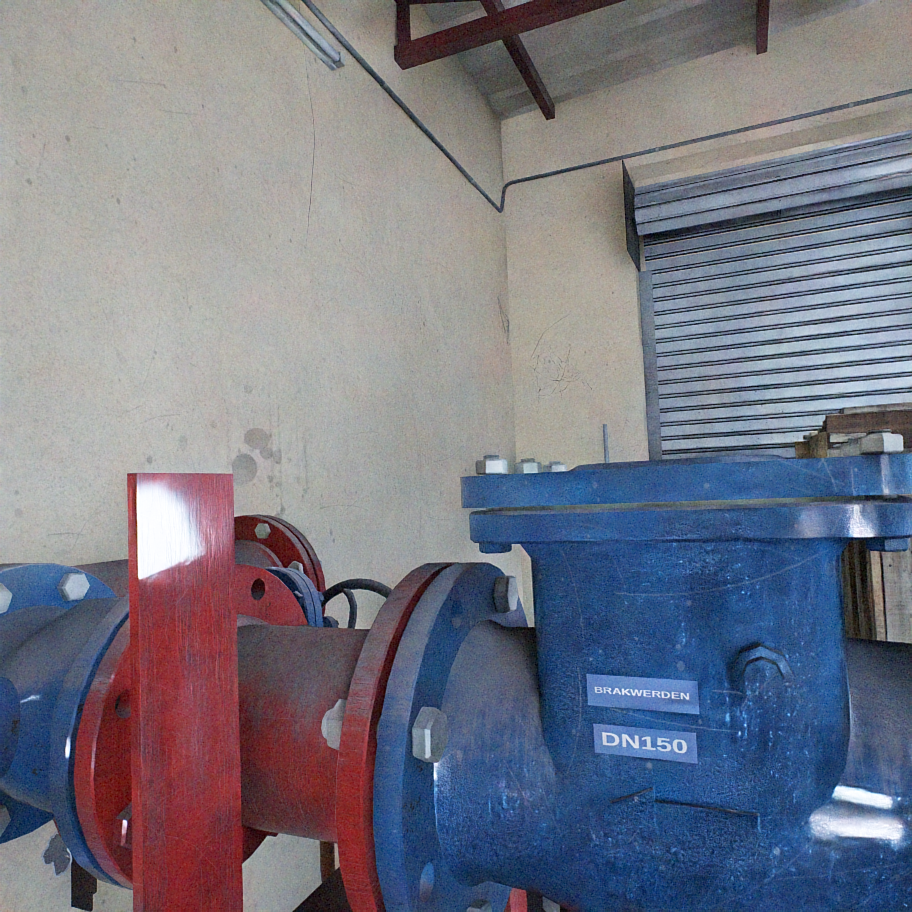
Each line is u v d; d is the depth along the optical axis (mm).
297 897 1880
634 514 386
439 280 3029
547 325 3841
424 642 452
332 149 2273
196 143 1694
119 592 1056
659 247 3721
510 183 3930
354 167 2400
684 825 381
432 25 3129
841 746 367
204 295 1686
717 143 3523
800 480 354
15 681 596
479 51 3361
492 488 419
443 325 3040
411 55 2716
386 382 2521
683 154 3586
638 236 3813
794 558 366
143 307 1512
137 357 1488
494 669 481
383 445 2472
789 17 3324
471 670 487
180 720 323
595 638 404
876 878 355
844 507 347
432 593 491
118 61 1492
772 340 3517
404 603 488
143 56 1557
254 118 1908
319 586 1402
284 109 2040
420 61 2755
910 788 359
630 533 386
